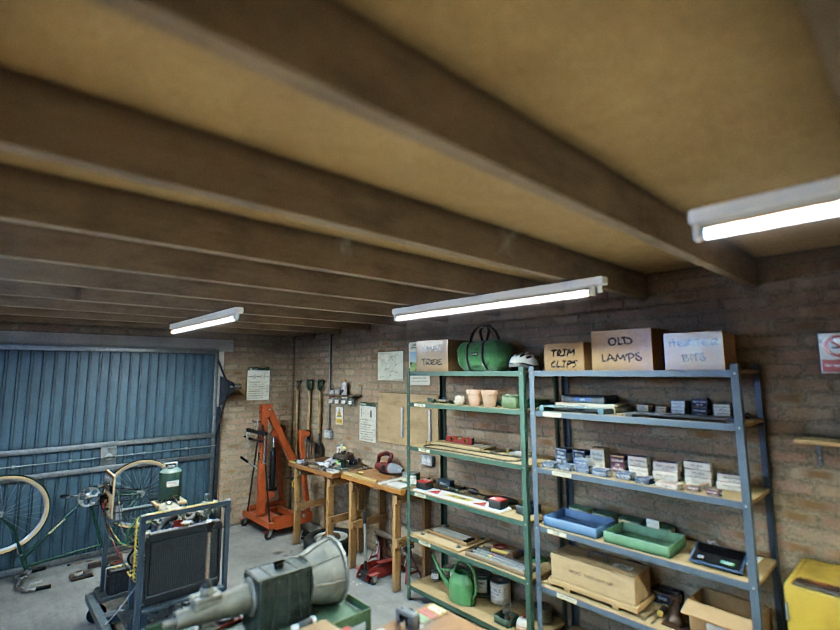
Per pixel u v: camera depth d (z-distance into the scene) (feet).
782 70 3.222
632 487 8.521
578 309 11.155
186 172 3.857
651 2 2.620
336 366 18.641
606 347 9.283
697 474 8.419
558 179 4.047
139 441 16.708
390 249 7.855
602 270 8.723
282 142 4.190
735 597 8.445
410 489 12.936
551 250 7.578
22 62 3.094
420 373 12.910
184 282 9.310
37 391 15.031
